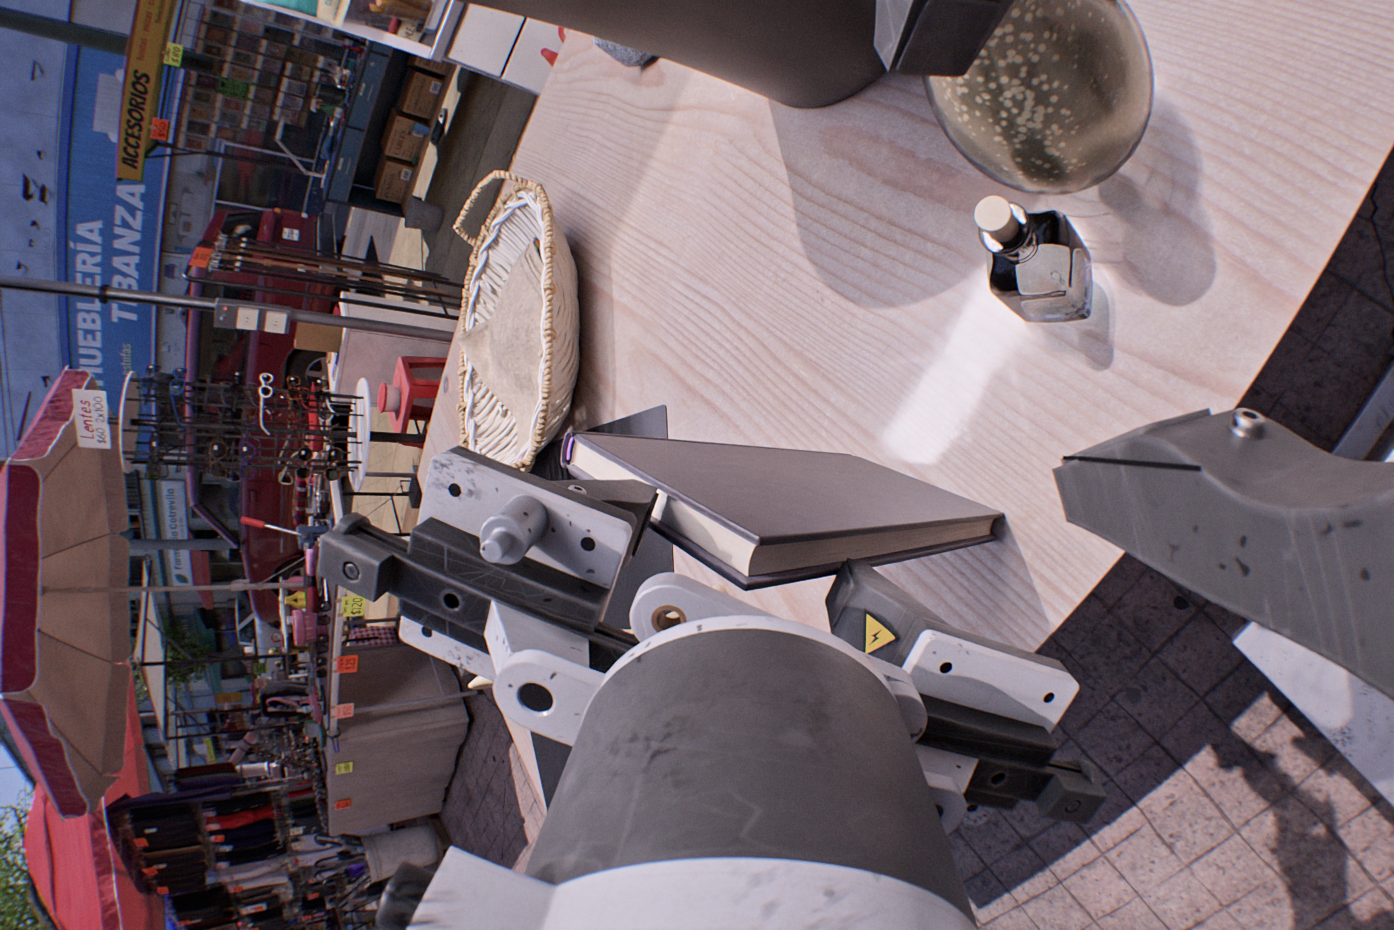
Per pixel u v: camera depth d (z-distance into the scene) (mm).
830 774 56
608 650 105
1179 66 217
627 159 571
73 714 2114
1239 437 56
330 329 2248
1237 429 56
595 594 109
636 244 549
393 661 2701
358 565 99
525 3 245
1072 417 270
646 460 210
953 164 317
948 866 52
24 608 1348
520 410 673
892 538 218
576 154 654
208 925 2815
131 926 2814
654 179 534
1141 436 60
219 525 5069
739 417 441
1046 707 116
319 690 2321
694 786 54
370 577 99
